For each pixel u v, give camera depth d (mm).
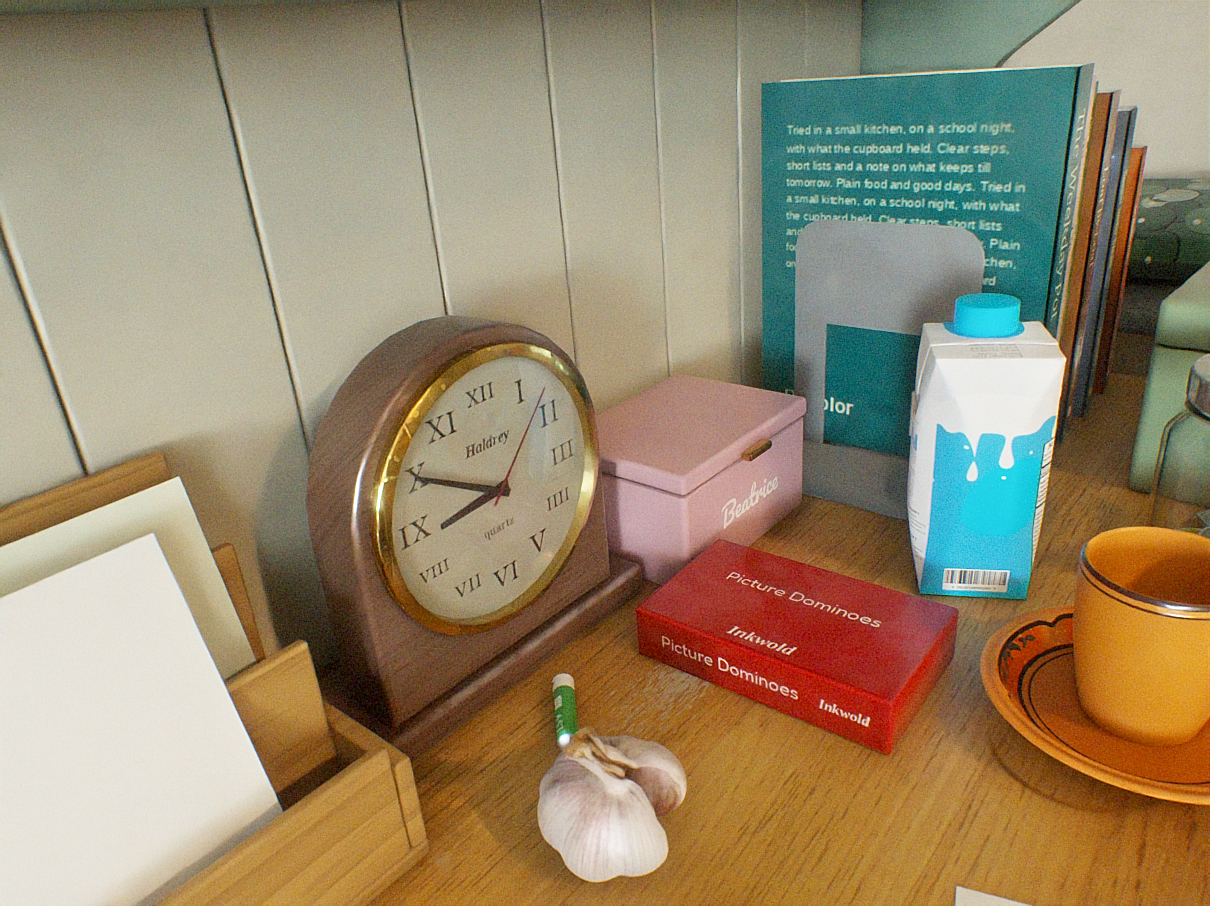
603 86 527
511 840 354
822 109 572
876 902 314
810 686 388
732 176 648
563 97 505
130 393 361
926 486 459
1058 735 368
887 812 350
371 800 321
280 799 340
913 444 463
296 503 430
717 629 419
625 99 544
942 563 464
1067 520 534
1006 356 417
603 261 561
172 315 367
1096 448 616
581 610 466
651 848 315
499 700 431
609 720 412
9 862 264
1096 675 358
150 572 299
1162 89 973
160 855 292
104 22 325
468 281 481
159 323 363
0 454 330
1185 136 975
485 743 405
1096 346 645
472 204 472
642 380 619
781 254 629
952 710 398
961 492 442
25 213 320
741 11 613
